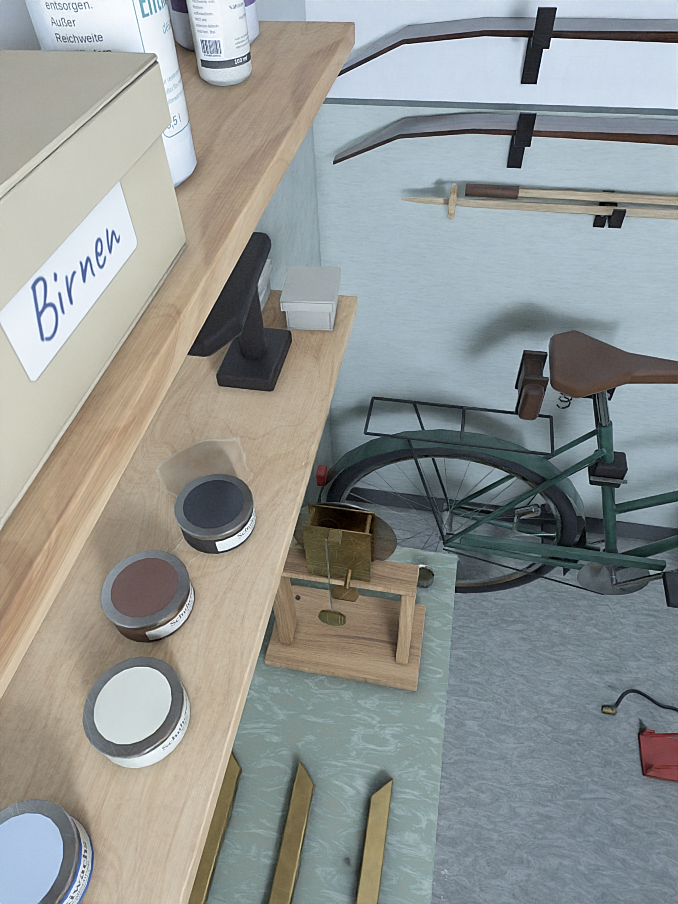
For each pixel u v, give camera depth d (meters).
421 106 1.273
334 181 1.426
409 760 0.968
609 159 1.280
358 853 0.889
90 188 0.243
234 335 0.589
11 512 0.227
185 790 0.457
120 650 0.531
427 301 1.615
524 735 1.744
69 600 0.565
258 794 0.944
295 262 1.338
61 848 0.401
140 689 0.474
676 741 1.708
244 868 0.882
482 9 1.136
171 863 0.428
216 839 0.891
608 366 1.225
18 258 0.208
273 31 0.609
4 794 0.460
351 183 1.422
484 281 1.541
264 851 0.895
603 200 1.284
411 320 1.668
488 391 1.800
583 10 1.109
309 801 0.919
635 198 1.270
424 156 1.346
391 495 2.237
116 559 0.592
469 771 1.688
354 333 1.737
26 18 0.470
